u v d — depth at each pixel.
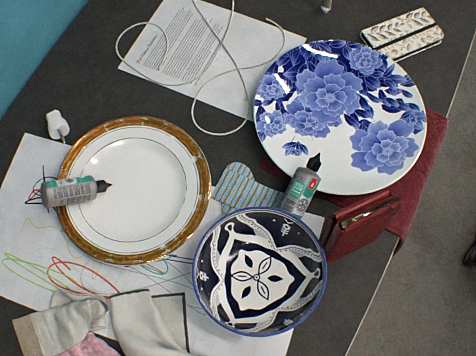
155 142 1.026
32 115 1.065
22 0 0.970
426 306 1.822
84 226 0.969
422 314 1.813
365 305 0.934
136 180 1.009
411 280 1.854
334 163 1.004
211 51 1.109
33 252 0.969
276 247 0.956
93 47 1.118
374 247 0.970
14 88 1.081
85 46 1.119
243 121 1.055
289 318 0.896
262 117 1.020
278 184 1.011
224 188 1.004
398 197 0.807
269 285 0.936
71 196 0.944
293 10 1.145
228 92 1.076
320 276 0.892
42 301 0.938
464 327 1.792
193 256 0.966
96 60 1.106
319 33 1.124
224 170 1.019
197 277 0.891
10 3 0.941
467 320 1.800
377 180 0.978
